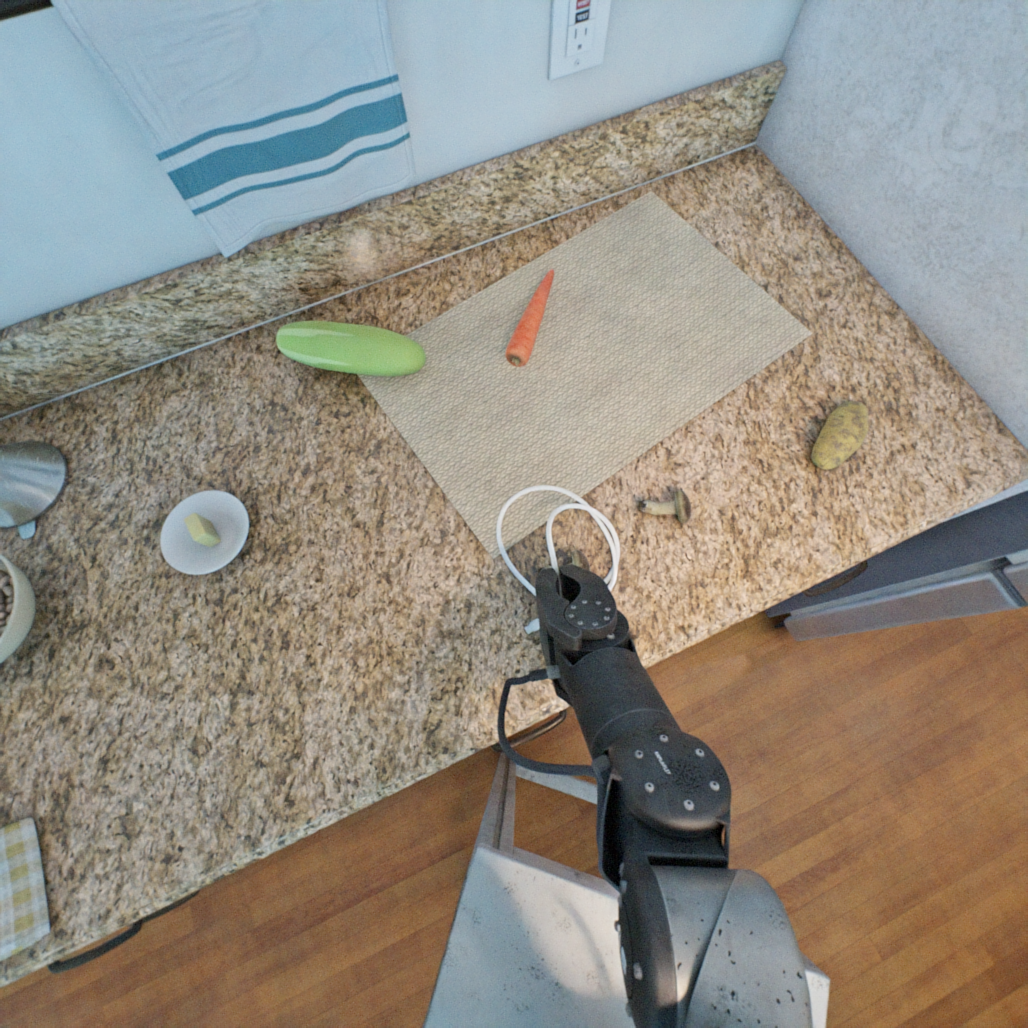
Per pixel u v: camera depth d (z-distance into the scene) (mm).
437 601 557
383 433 626
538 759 1332
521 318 646
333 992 1181
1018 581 719
